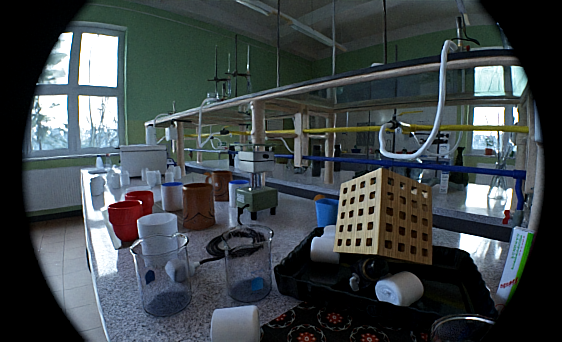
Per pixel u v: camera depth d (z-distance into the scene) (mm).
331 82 703
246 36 5042
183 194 654
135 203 596
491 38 3595
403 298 303
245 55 5086
